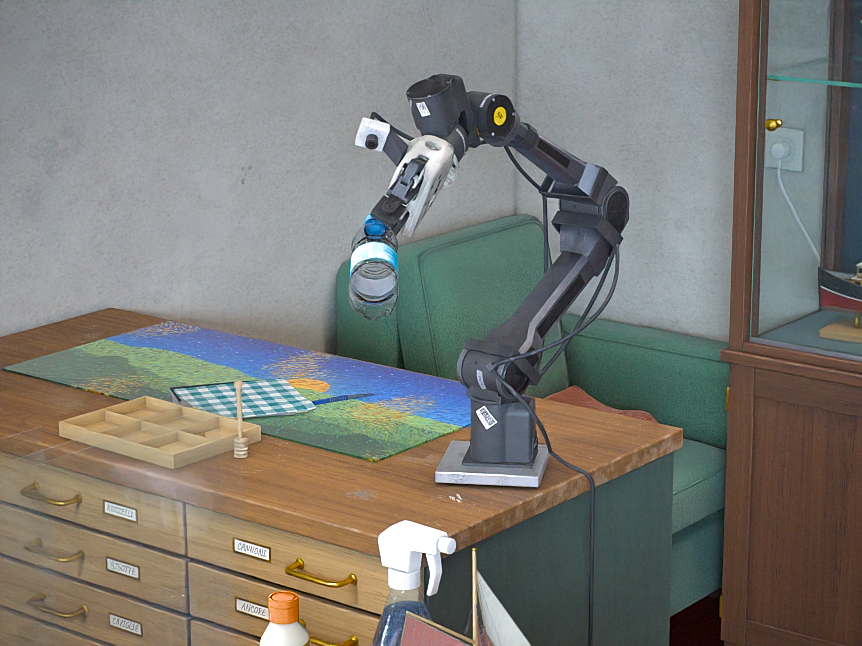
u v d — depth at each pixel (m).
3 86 3.552
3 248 3.606
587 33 4.556
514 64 4.681
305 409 3.180
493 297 4.282
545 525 2.878
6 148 3.578
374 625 2.735
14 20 3.549
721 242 4.456
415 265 4.157
